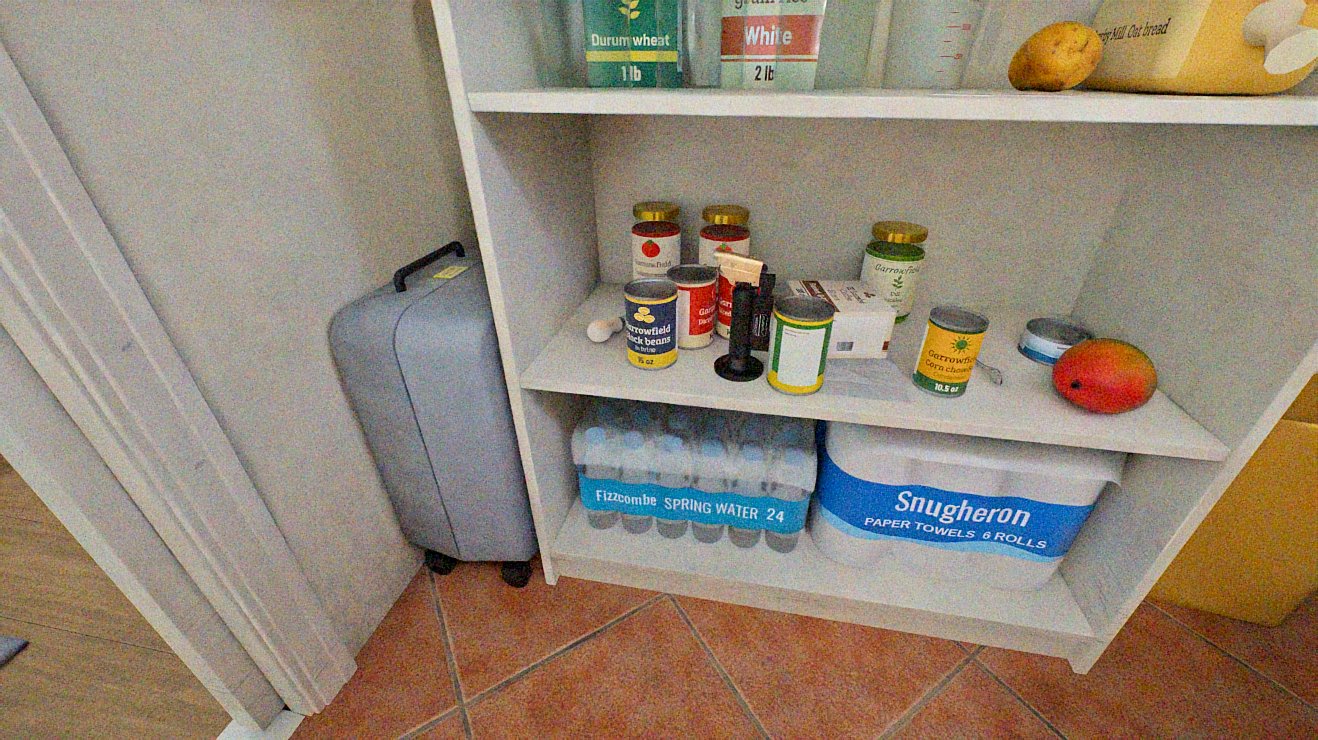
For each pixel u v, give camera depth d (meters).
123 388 0.466
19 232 0.392
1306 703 0.755
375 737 0.712
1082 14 0.688
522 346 0.703
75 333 0.433
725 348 0.774
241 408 0.591
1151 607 0.890
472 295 0.723
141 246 0.481
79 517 0.490
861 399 0.655
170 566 0.568
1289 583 0.810
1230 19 0.459
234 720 0.729
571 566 0.922
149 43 0.473
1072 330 0.746
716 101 0.486
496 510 0.794
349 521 0.771
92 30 0.433
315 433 0.695
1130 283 0.749
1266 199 0.557
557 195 0.771
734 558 0.869
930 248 0.874
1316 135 0.511
